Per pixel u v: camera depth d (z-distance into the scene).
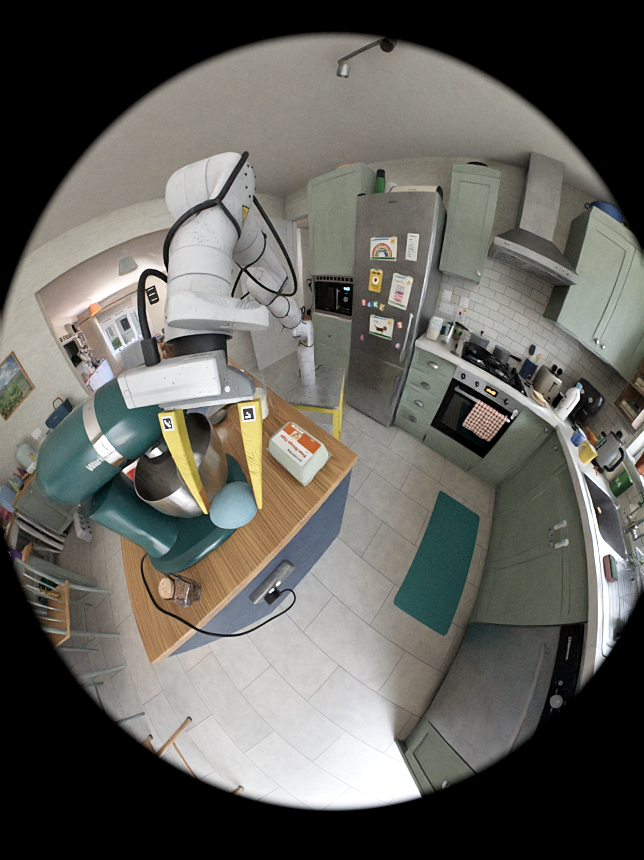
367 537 1.084
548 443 0.656
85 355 1.869
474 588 0.729
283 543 0.329
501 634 0.303
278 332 2.554
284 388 0.946
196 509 0.239
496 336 1.052
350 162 0.815
